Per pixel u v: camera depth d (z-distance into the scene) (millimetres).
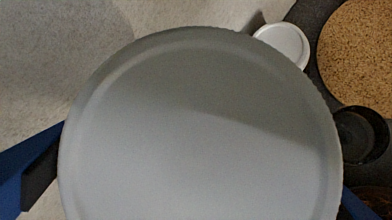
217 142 79
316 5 495
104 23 222
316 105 76
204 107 80
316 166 77
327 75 469
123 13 231
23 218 300
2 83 190
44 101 225
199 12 309
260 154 78
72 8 194
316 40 490
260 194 78
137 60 81
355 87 454
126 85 82
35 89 212
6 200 66
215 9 329
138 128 81
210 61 80
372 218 79
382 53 445
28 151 77
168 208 80
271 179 78
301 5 504
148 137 81
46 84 217
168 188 80
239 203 78
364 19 459
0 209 64
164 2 258
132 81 82
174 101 81
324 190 76
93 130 82
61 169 81
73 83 237
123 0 223
